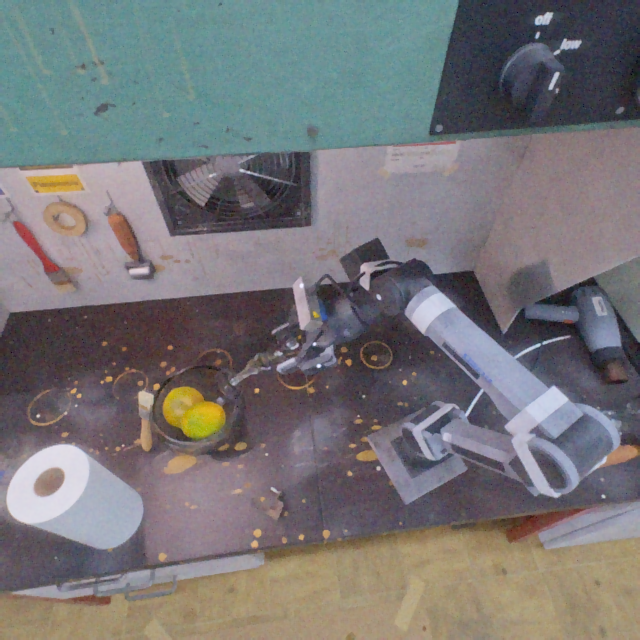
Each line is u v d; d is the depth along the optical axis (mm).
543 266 836
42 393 917
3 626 1407
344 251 1021
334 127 297
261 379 941
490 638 1393
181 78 260
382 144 313
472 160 860
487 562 1520
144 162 756
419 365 966
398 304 561
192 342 998
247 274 1043
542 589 1476
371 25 250
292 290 1098
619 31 269
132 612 1427
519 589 1474
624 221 633
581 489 808
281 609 1432
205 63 255
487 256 1058
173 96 267
